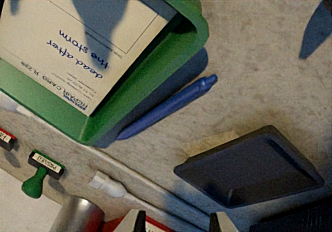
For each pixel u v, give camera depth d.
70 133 0.288
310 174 0.239
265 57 0.194
